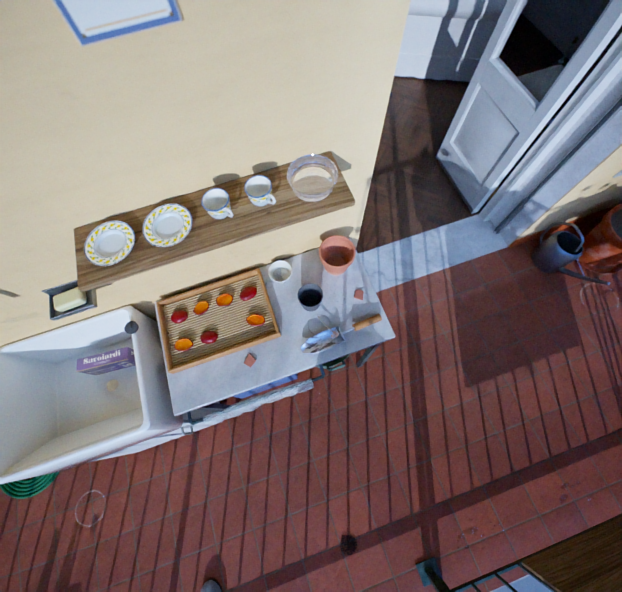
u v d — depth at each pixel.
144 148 0.620
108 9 0.418
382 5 0.534
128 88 0.517
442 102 2.608
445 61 2.559
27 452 1.061
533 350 1.850
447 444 1.690
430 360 1.854
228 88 0.571
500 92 1.665
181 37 0.480
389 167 2.383
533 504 1.578
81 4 0.405
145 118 0.569
